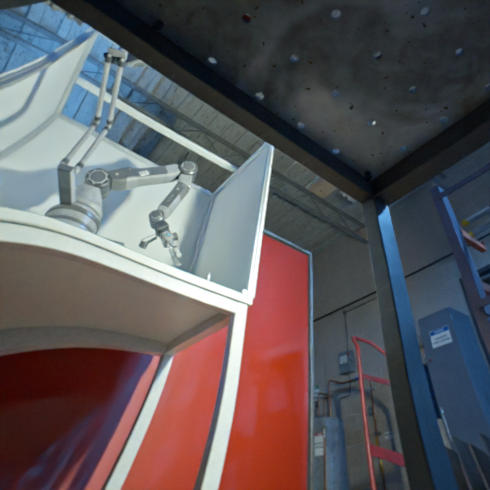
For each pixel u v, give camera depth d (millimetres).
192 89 551
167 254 1605
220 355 1653
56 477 1219
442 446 433
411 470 413
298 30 544
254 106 607
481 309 1535
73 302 1056
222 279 1344
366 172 750
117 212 1551
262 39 552
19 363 1246
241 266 1278
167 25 532
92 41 1376
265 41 554
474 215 1955
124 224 1541
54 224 819
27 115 1306
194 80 541
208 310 1107
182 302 1069
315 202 5062
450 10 529
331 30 545
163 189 1817
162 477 1329
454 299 3644
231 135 4209
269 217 5199
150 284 918
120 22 480
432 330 3206
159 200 1758
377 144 702
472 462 1413
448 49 571
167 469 1341
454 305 3603
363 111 648
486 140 637
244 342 1792
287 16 529
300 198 4996
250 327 1878
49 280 961
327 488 3232
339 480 3285
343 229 4901
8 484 1186
